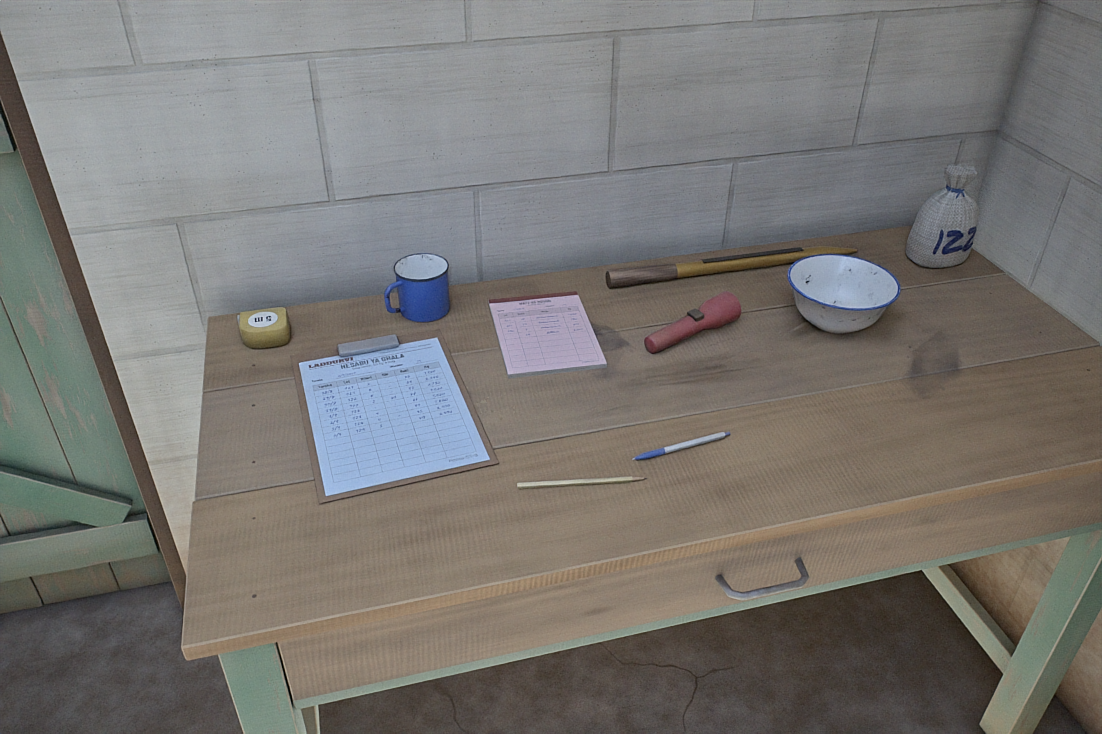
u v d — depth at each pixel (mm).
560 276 1557
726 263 1552
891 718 1709
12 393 1606
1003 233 1704
